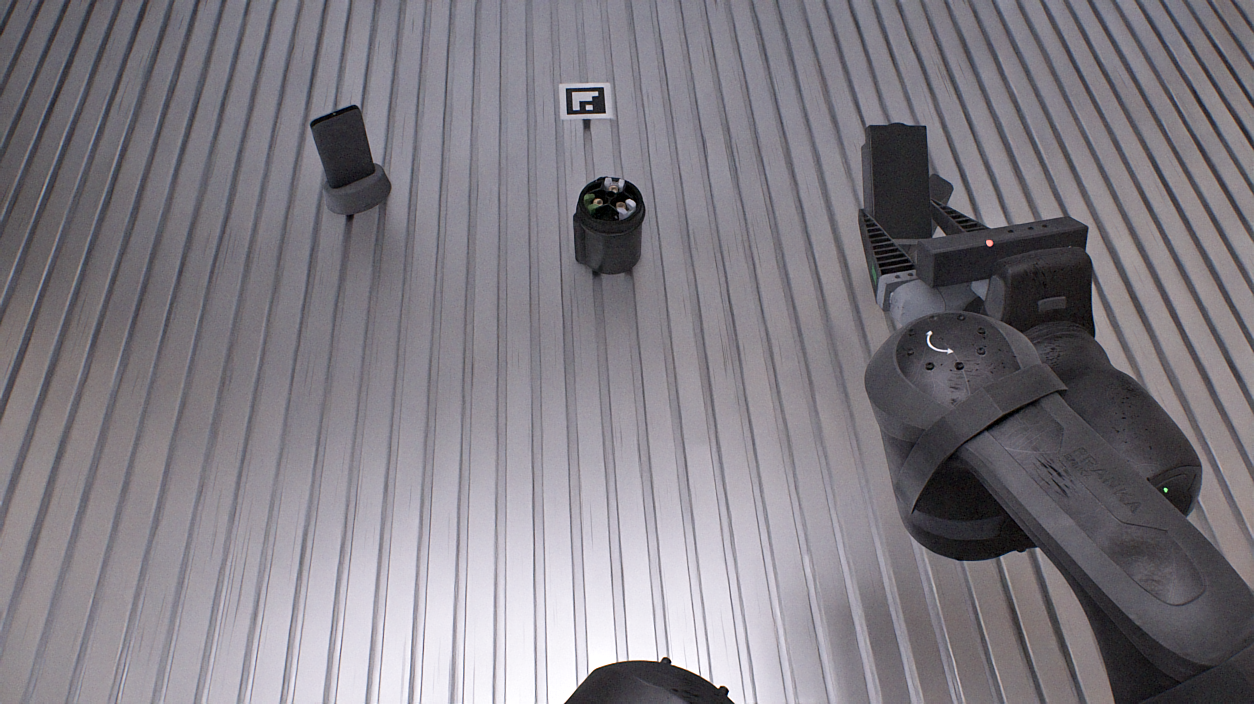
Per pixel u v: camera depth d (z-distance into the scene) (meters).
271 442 0.866
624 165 1.081
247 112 1.118
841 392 0.927
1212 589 0.425
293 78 1.151
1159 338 0.960
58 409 0.880
